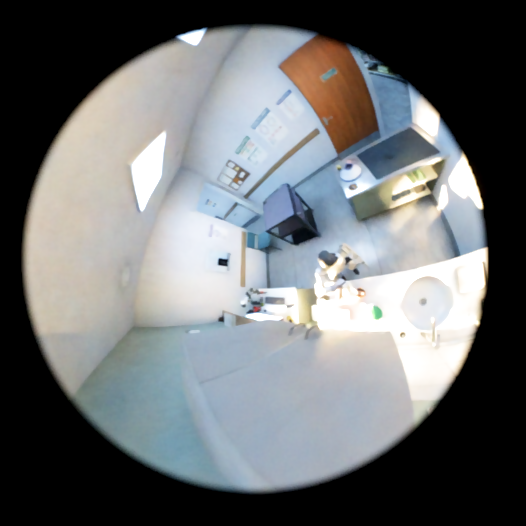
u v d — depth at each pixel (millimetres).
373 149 729
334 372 203
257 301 2057
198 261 1865
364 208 1160
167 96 342
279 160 1991
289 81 695
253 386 196
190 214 1939
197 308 1664
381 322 613
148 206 1077
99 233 379
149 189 872
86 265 303
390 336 266
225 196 2974
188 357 294
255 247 2870
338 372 199
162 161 958
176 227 1726
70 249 192
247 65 511
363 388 123
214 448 82
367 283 770
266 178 2437
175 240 1678
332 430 66
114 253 580
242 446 61
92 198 261
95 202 290
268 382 208
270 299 1791
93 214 299
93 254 353
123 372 329
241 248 2538
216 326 1575
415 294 448
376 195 920
